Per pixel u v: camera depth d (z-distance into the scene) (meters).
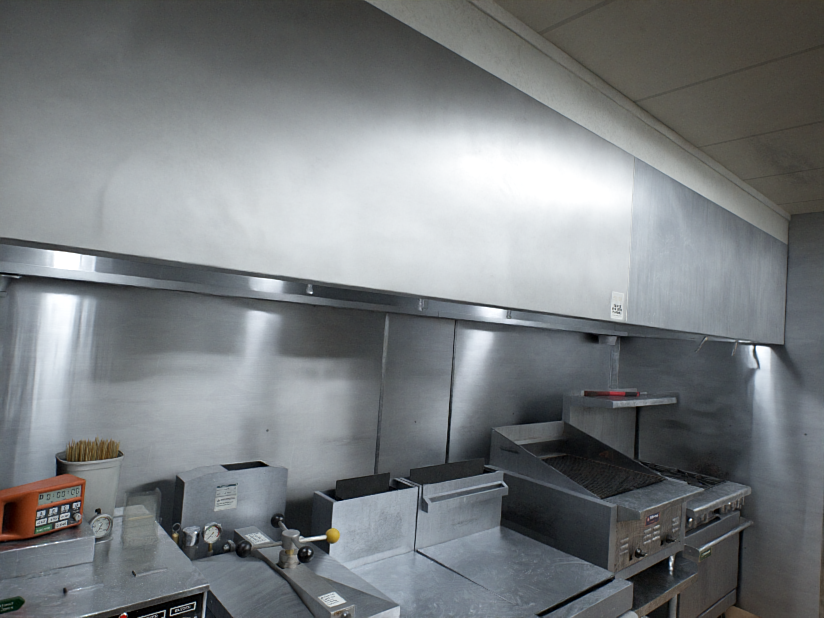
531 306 1.596
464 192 1.396
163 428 2.004
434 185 1.324
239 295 2.064
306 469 2.413
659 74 1.779
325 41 1.111
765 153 2.400
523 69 1.560
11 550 1.188
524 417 3.481
